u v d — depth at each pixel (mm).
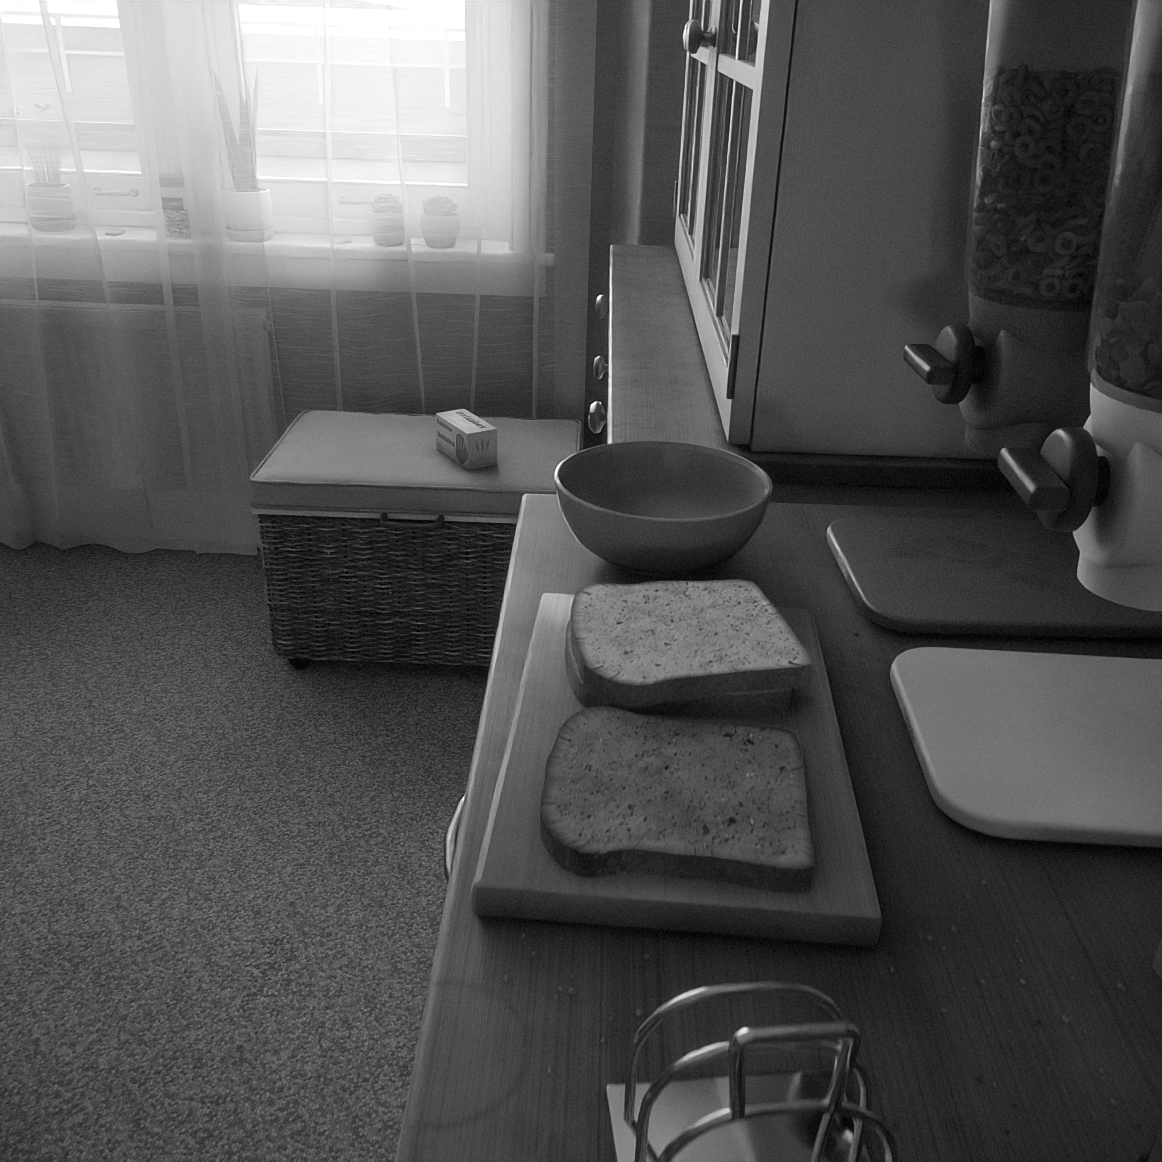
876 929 458
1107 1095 405
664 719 556
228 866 1811
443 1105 393
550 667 622
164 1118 1403
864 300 930
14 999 1563
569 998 436
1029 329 657
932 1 831
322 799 1969
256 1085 1448
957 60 848
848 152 879
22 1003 1557
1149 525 494
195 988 1587
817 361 954
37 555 2801
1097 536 527
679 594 650
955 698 612
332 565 2205
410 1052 1499
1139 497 490
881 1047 420
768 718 582
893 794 557
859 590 727
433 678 2335
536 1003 434
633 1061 369
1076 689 624
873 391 965
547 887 466
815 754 555
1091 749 573
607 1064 410
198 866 1809
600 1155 377
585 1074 406
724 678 573
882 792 559
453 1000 434
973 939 471
